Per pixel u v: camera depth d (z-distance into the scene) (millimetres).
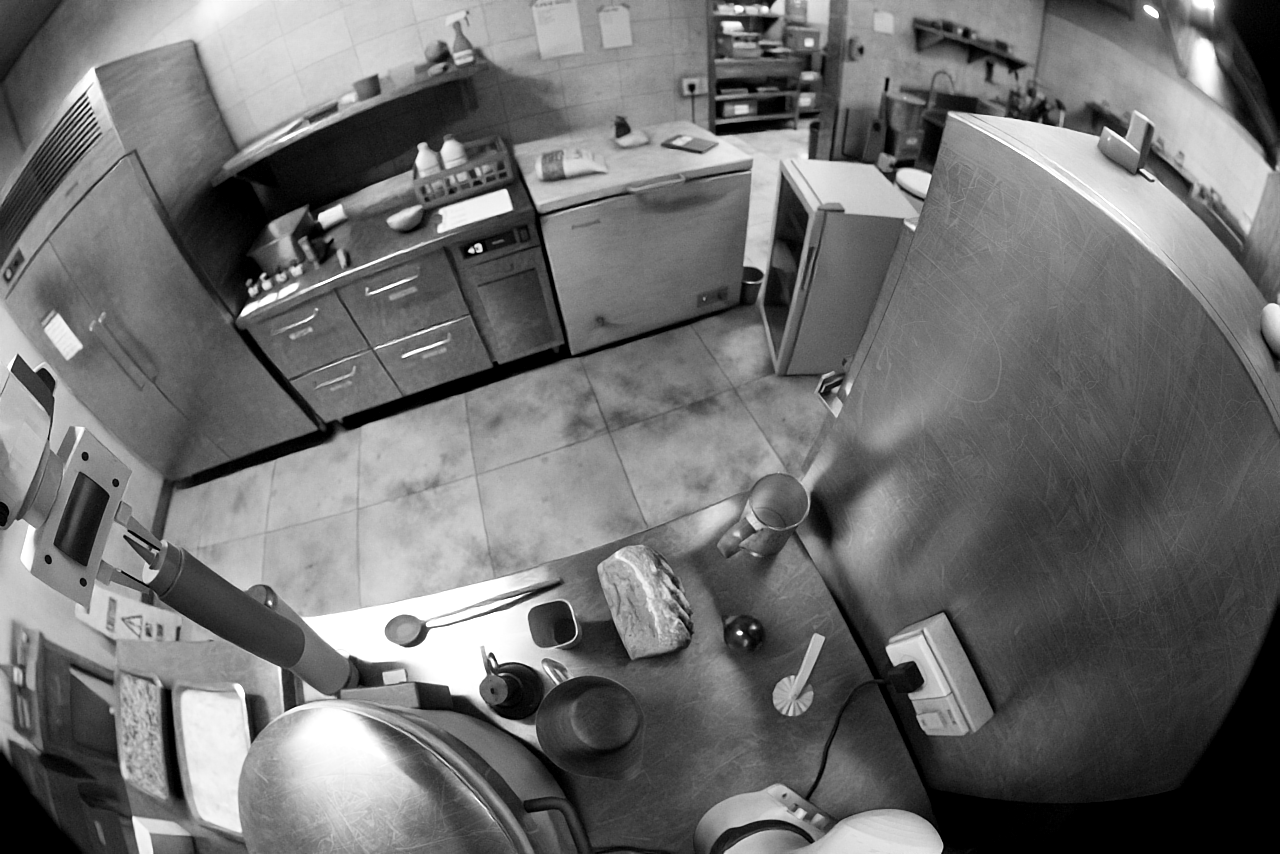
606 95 1903
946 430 312
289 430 1733
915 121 1969
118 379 1125
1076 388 172
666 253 1811
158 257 958
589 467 1709
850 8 1744
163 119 841
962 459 296
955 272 262
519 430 1869
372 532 1581
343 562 1488
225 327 1266
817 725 418
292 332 1442
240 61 1128
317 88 1399
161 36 800
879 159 2209
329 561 1491
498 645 560
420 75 1475
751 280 2248
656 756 428
